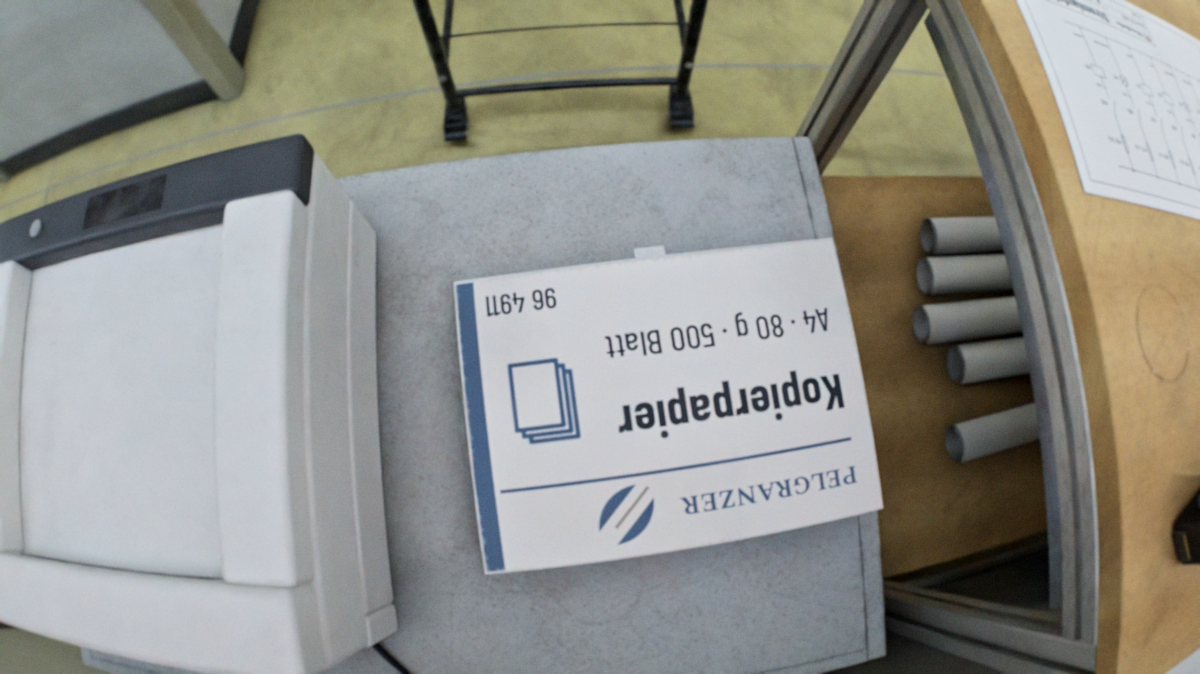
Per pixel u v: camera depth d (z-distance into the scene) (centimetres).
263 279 37.5
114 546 36.4
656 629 51.9
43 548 35.9
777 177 61.2
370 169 139.7
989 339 74.6
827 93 65.6
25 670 58.2
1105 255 30.1
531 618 52.0
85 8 95.7
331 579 38.8
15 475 36.4
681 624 52.0
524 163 61.2
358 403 49.8
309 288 41.6
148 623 31.2
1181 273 30.1
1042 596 79.7
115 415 38.7
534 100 143.8
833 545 53.5
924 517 69.6
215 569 36.5
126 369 39.5
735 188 60.9
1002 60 34.1
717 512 48.4
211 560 36.6
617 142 141.4
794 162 61.6
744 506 48.5
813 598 52.4
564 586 52.7
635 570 53.0
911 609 54.4
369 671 50.4
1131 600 25.5
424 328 57.5
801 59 148.0
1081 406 31.0
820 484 48.8
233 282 37.4
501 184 60.7
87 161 142.0
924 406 72.6
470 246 59.3
